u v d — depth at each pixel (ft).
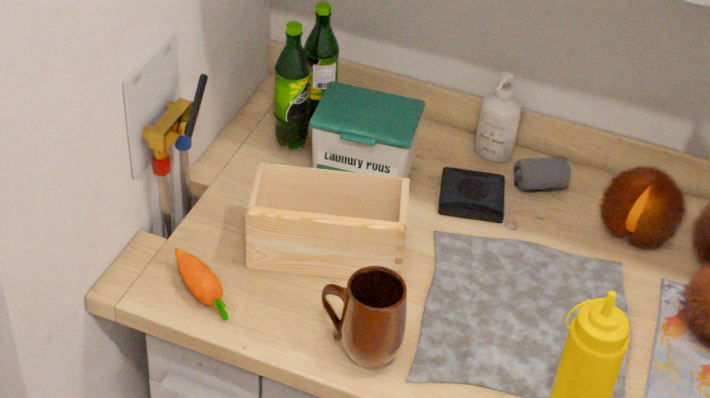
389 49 5.692
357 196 4.859
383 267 4.239
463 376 4.292
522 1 5.197
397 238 4.534
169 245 4.842
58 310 4.366
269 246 4.644
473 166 5.486
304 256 4.662
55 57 3.816
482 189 5.233
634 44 5.094
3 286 3.896
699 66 5.029
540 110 5.537
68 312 4.458
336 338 4.319
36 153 3.866
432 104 5.725
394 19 5.563
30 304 4.126
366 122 5.093
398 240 4.541
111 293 4.570
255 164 5.379
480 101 5.586
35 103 3.769
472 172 5.342
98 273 4.634
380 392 4.217
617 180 5.077
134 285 4.618
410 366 4.339
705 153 5.298
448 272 4.790
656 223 4.927
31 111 3.758
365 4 5.580
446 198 5.157
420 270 4.814
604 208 5.103
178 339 4.460
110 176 4.493
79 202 4.287
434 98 5.696
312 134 5.141
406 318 4.226
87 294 4.556
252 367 4.367
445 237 4.987
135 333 5.222
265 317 4.511
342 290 4.175
